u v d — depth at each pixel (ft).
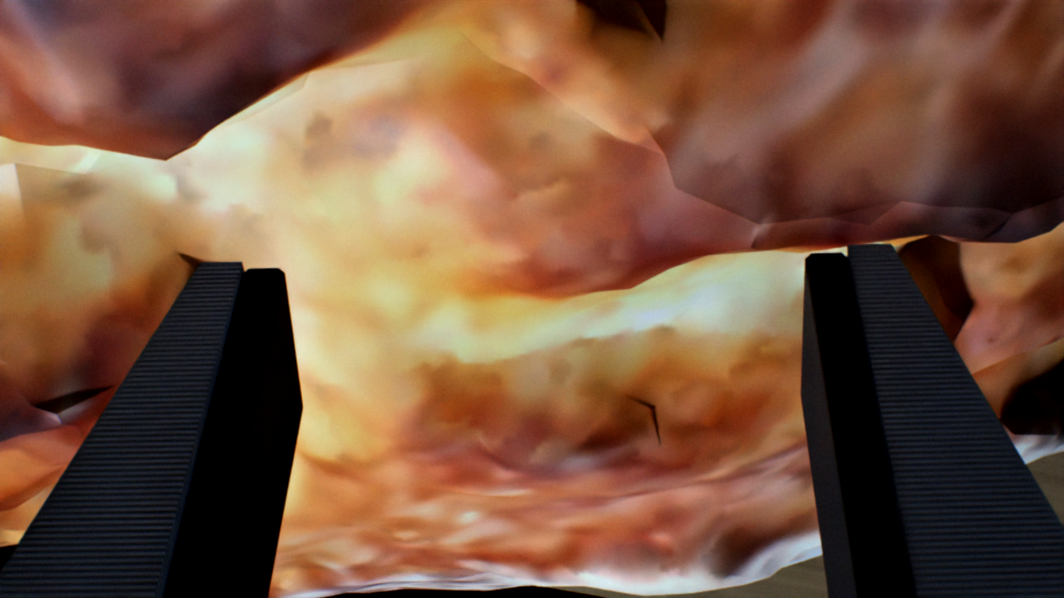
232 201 0.476
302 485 0.562
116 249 0.483
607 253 0.468
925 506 0.260
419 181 0.463
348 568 0.612
